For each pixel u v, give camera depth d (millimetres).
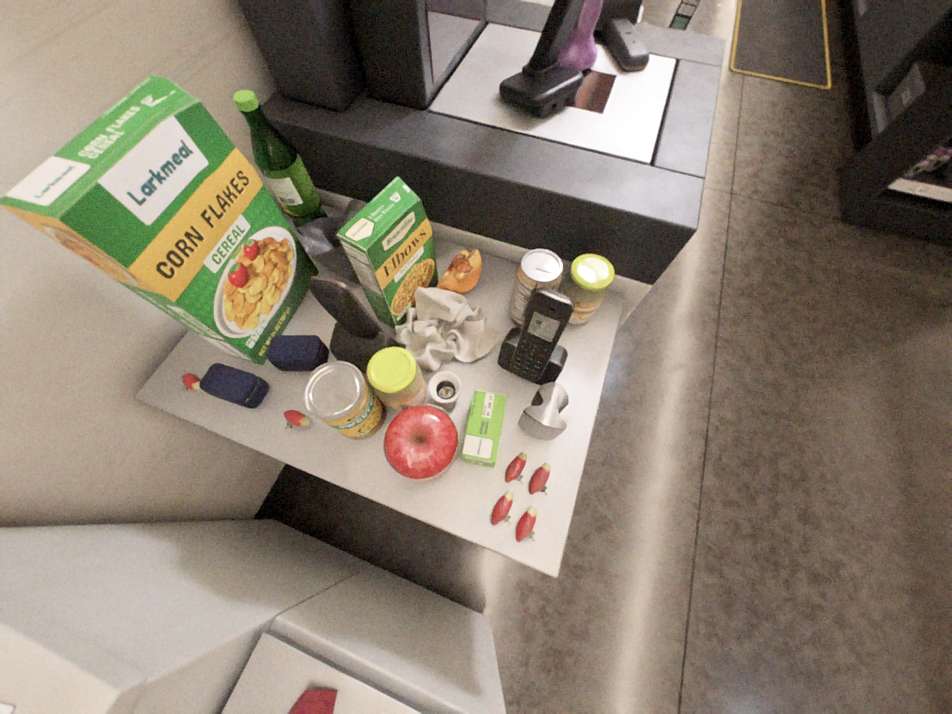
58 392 440
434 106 546
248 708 401
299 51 476
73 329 434
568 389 516
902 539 1049
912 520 1071
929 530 1060
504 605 977
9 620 277
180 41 439
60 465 469
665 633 952
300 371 527
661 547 1038
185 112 334
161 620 367
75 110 373
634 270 536
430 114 537
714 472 1128
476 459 427
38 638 271
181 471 659
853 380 1262
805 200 1638
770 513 1078
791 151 1782
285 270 519
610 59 603
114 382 498
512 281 597
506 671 917
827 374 1271
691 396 1234
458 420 496
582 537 1048
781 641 946
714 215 1596
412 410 419
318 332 555
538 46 507
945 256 1501
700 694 899
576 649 937
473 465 471
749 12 2355
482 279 599
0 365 383
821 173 1715
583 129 523
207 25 461
